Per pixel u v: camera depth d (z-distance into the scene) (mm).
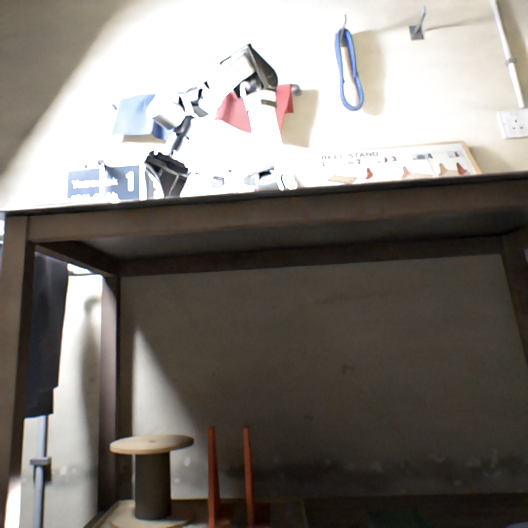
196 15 1881
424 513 1146
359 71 1737
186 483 1396
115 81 1828
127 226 954
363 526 1086
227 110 1665
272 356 1477
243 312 1525
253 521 1111
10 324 915
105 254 1447
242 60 1306
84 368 1523
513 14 1744
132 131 1686
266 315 1515
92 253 1346
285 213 930
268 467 1388
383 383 1423
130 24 1900
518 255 1428
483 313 1453
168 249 1418
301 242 1413
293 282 1537
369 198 922
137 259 1547
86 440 1458
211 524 1110
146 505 1156
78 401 1495
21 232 969
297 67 1768
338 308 1499
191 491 1389
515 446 1342
